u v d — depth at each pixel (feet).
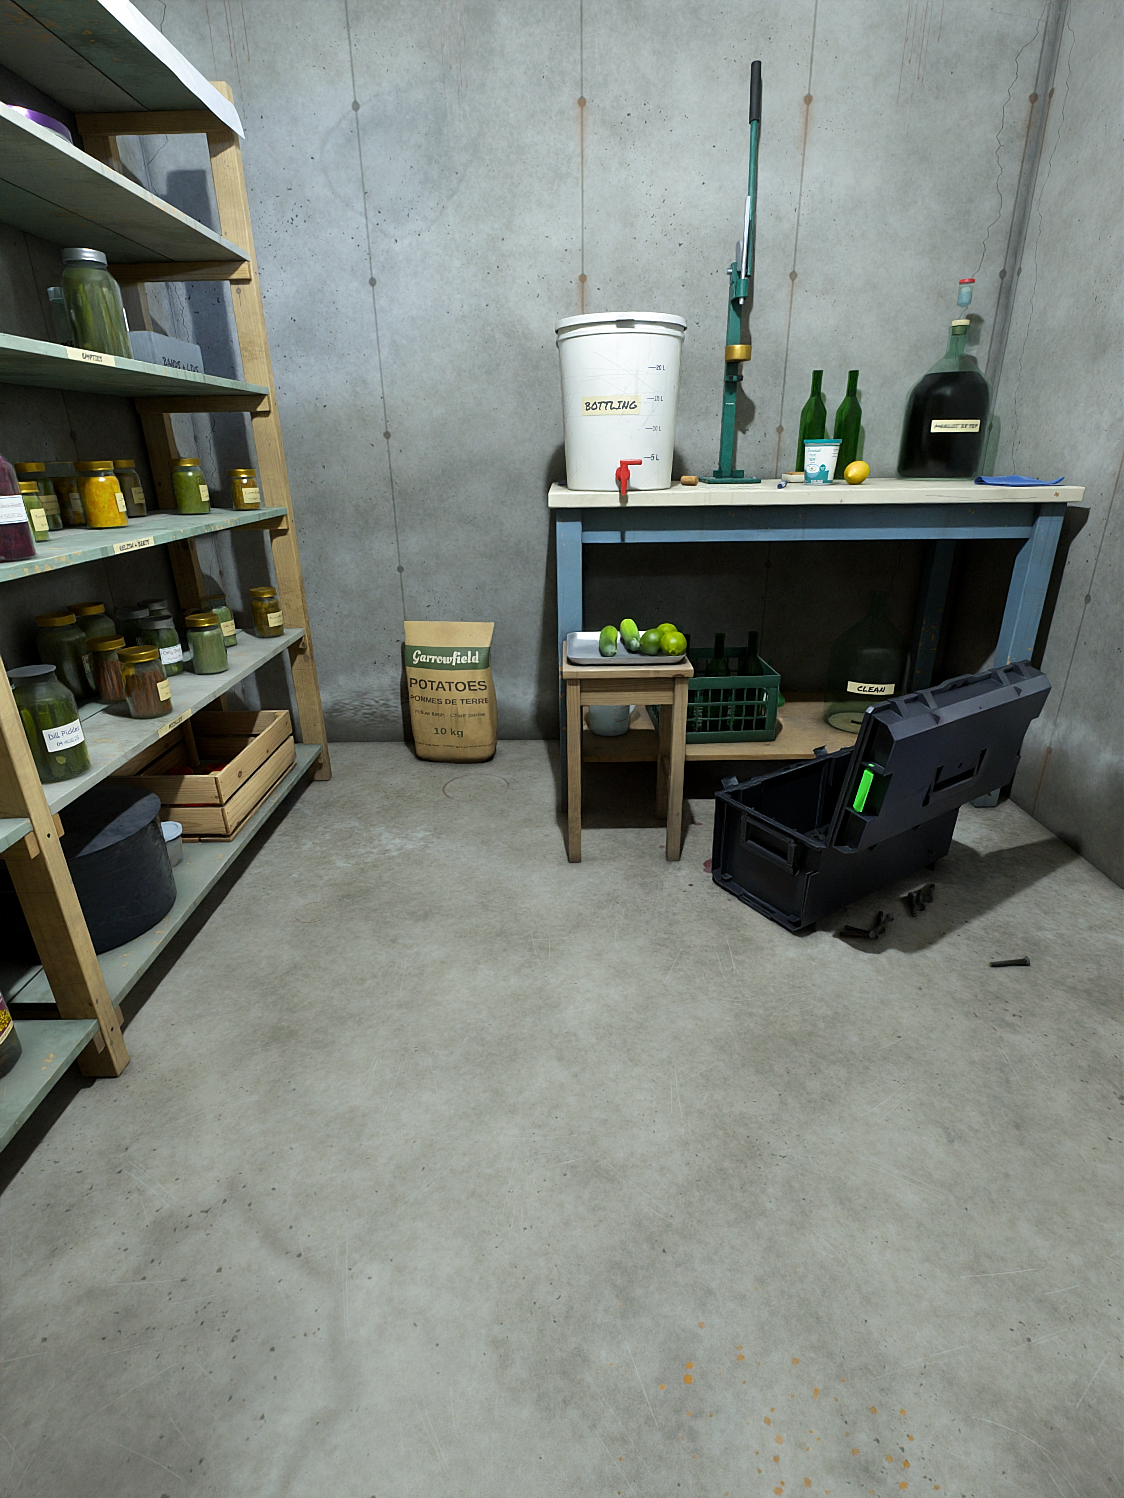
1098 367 5.801
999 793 7.211
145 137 6.471
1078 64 5.936
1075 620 6.125
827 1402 2.628
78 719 3.830
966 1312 2.895
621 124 6.447
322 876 5.971
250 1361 2.772
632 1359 2.766
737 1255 3.121
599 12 6.149
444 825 6.756
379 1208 3.339
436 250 6.812
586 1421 2.588
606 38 6.216
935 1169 3.478
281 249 6.805
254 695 8.491
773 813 5.991
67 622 4.939
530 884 5.822
